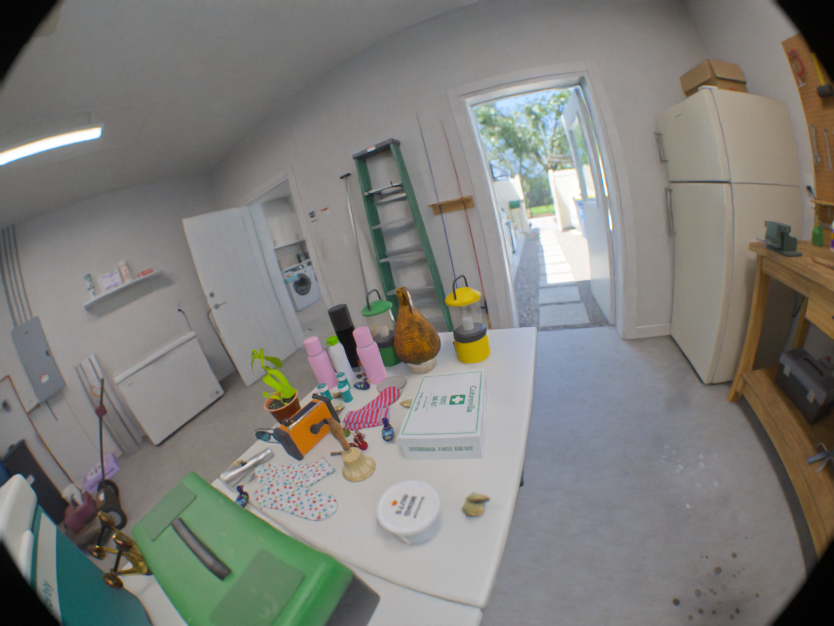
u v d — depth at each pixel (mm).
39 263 999
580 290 3020
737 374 811
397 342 864
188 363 2335
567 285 3286
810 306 290
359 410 773
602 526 730
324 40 1416
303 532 406
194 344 2430
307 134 2246
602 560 596
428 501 378
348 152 2179
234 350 2696
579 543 708
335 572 211
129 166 1635
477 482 461
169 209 2569
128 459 1619
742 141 522
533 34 1220
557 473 1073
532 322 2627
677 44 742
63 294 1315
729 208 703
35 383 854
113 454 1595
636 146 1304
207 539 227
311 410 662
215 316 2516
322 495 494
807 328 462
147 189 2232
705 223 933
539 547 762
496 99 1698
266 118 2334
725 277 826
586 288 3024
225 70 1271
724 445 690
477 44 1409
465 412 569
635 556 540
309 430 648
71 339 1391
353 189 2311
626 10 794
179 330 2728
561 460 1134
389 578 306
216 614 123
